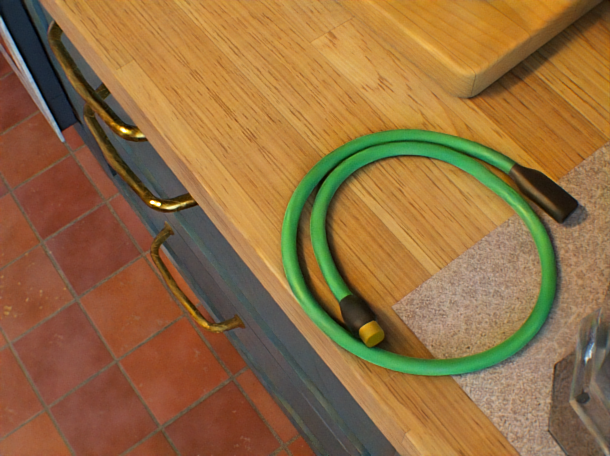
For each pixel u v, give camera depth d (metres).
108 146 0.640
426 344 0.321
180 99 0.392
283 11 0.419
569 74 0.390
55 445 1.211
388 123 0.378
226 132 0.380
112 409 1.238
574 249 0.339
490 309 0.327
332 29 0.411
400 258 0.342
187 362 1.274
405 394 0.312
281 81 0.394
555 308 0.325
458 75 0.368
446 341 0.321
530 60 0.395
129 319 1.316
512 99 0.383
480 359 0.309
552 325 0.322
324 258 0.335
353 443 0.706
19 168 1.484
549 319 0.323
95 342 1.298
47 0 0.458
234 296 0.797
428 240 0.346
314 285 0.337
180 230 0.863
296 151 0.373
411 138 0.366
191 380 1.258
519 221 0.347
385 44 0.404
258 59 0.403
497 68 0.376
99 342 1.297
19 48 0.988
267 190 0.362
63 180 1.465
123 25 0.420
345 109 0.384
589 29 0.405
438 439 0.302
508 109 0.380
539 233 0.336
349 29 0.410
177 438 1.211
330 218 0.354
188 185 0.399
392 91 0.388
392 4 0.389
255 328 0.803
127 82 0.399
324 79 0.394
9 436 1.220
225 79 0.397
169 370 1.268
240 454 1.194
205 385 1.253
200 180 0.367
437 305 0.329
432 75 0.386
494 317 0.325
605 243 0.340
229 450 1.198
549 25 0.383
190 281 1.113
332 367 0.352
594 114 0.377
